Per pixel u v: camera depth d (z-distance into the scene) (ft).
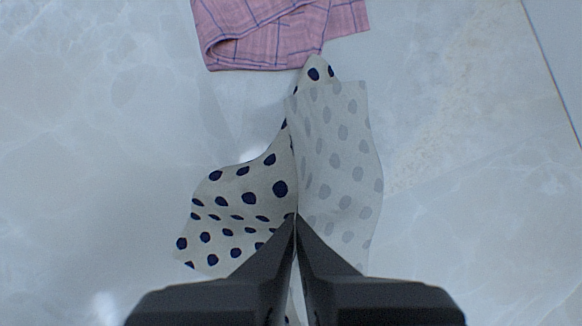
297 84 0.578
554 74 0.659
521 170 0.668
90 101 0.663
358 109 0.561
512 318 0.671
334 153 0.507
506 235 0.669
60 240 0.664
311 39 0.644
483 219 0.669
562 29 0.603
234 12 0.611
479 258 0.669
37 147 0.663
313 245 0.280
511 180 0.668
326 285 0.175
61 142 0.663
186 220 0.666
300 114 0.349
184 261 0.662
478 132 0.667
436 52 0.666
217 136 0.665
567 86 0.641
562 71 0.639
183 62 0.663
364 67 0.665
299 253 0.326
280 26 0.625
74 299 0.666
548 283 0.670
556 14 0.602
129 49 0.662
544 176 0.669
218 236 0.658
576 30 0.578
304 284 0.286
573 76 0.620
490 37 0.666
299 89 0.558
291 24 0.634
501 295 0.670
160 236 0.665
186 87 0.663
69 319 0.666
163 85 0.663
